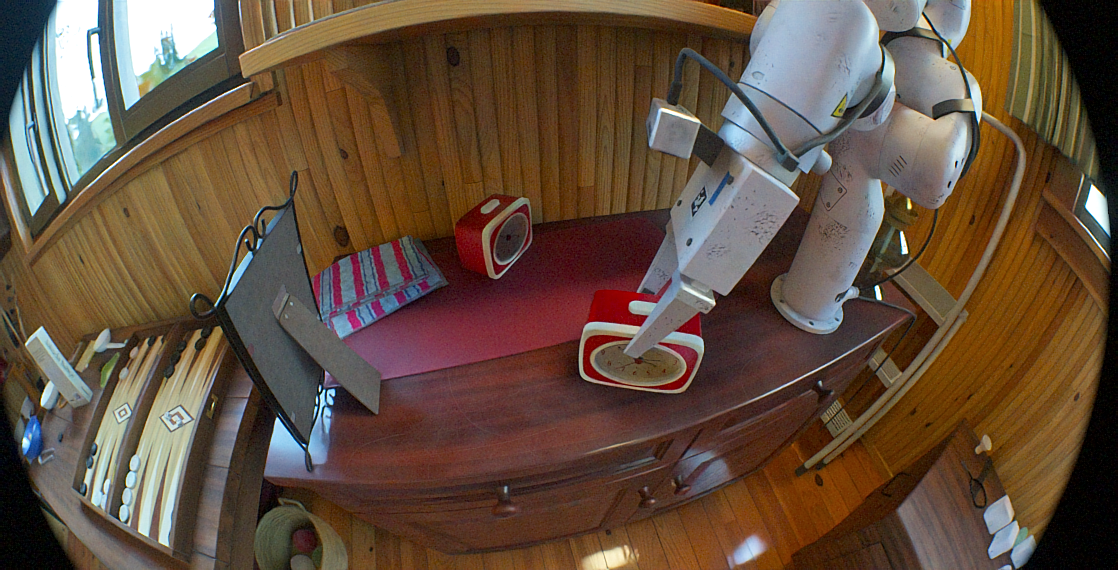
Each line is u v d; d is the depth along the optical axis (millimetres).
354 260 502
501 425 313
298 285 279
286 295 247
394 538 769
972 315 449
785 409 436
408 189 529
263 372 195
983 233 398
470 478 272
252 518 300
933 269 600
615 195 618
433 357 378
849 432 690
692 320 300
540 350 388
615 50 457
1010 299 306
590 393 340
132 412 252
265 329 206
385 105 384
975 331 434
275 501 780
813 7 121
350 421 307
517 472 279
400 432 302
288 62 212
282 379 228
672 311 241
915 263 659
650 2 231
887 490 530
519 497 379
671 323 250
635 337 283
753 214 185
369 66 312
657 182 619
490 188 560
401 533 461
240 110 348
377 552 722
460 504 366
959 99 132
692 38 455
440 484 273
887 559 290
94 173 290
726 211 189
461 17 217
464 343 394
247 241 182
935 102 170
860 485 729
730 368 349
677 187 632
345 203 512
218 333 464
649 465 401
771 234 188
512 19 285
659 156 585
